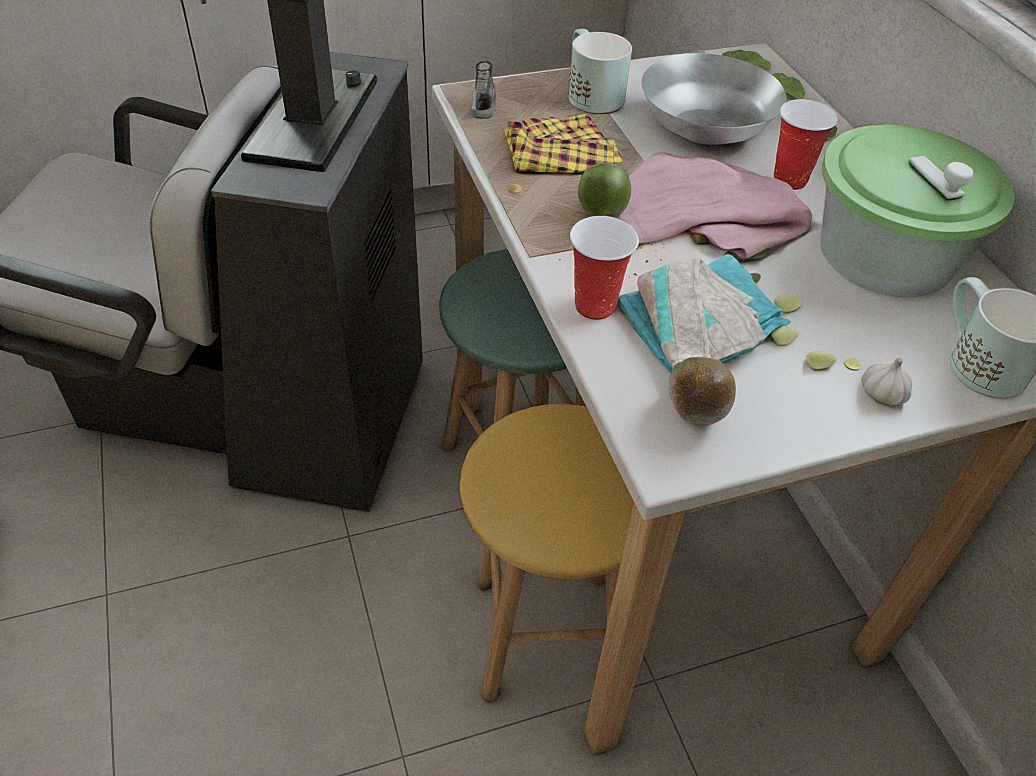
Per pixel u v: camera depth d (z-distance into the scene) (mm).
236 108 1448
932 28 1278
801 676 1631
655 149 1402
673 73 1468
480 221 1653
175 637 1637
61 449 1914
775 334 1109
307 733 1530
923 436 1031
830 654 1662
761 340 1104
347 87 1484
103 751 1495
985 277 1223
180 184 1351
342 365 1526
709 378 970
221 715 1544
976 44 1209
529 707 1575
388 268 1680
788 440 1016
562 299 1161
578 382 1082
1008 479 1259
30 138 1964
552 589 1733
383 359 1750
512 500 1307
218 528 1797
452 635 1661
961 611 1479
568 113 1457
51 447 1917
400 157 1639
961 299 1114
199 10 1888
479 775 1494
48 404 1996
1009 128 1186
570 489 1323
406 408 2027
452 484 1891
